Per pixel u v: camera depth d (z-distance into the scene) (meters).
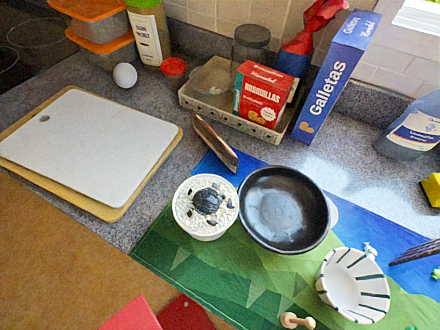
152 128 0.549
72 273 1.140
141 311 0.377
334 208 0.477
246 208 0.446
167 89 0.669
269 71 0.482
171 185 0.490
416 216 0.477
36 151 0.495
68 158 0.489
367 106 0.594
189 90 0.650
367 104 0.590
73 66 0.709
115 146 0.513
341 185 0.511
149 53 0.669
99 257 1.188
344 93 0.599
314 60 0.595
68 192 0.454
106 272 1.150
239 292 0.381
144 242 0.419
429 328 0.366
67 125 0.541
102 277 1.136
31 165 0.475
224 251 0.417
